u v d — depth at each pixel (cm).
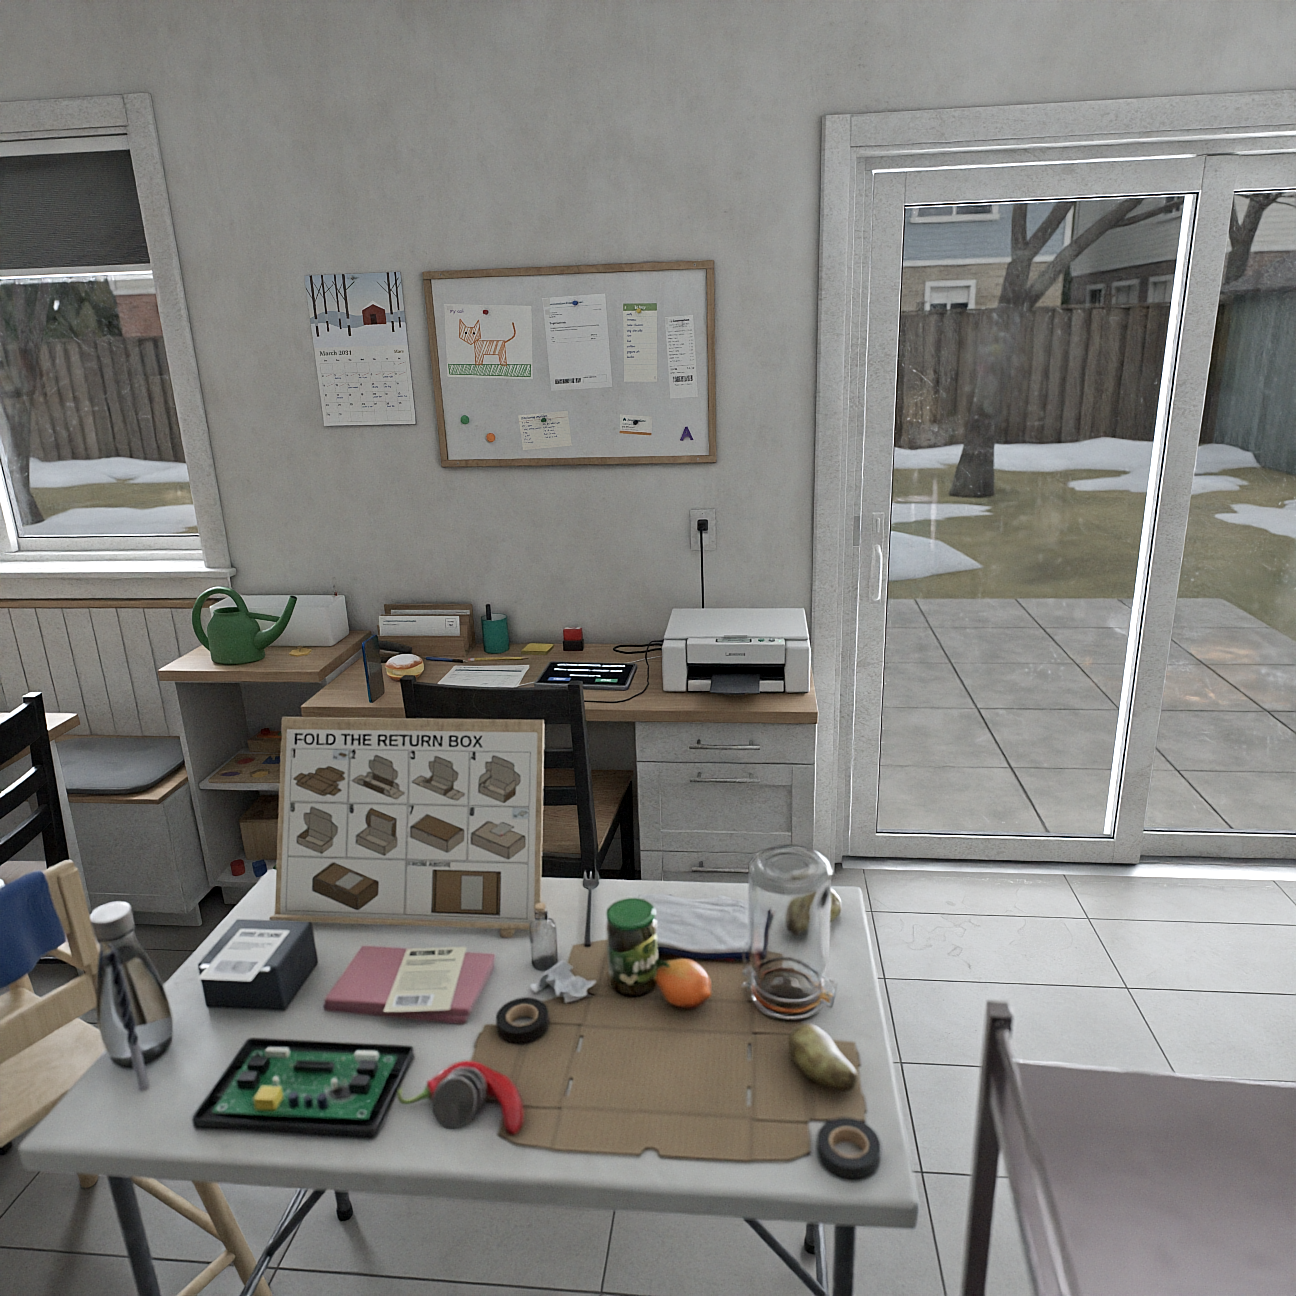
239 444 276.6
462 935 150.5
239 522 284.0
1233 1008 236.2
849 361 252.5
